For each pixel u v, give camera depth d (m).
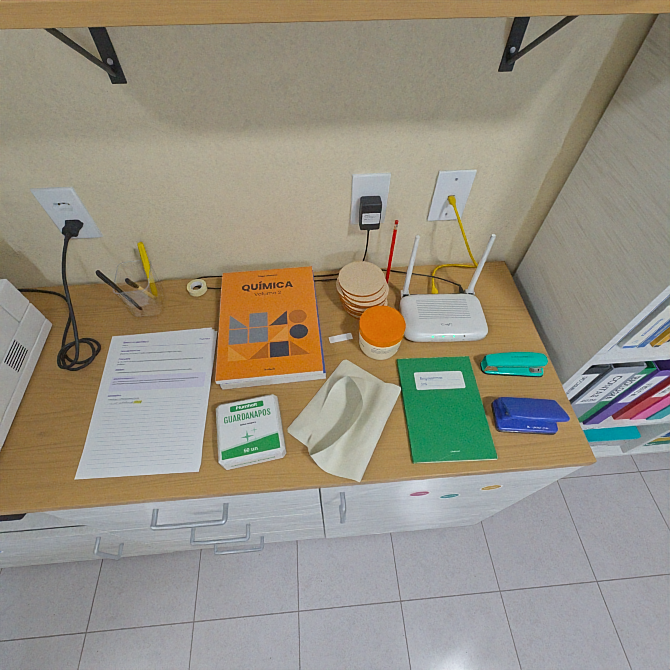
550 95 0.657
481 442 0.694
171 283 0.917
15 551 0.965
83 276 0.910
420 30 0.566
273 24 0.546
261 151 0.696
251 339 0.782
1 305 0.706
